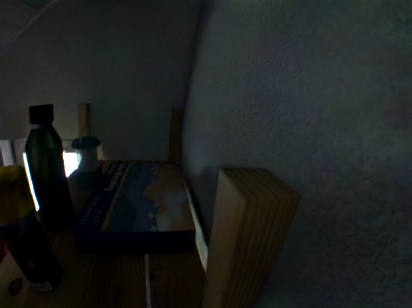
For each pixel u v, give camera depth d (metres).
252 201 0.079
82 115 0.519
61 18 0.363
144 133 0.687
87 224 0.243
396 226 0.057
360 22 0.065
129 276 0.232
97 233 0.240
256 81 0.177
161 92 0.653
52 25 0.357
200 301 0.223
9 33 0.233
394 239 0.057
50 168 0.219
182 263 0.288
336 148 0.092
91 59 0.494
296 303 0.110
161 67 0.615
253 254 0.094
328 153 0.098
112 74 0.552
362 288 0.066
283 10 0.126
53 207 0.235
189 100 0.598
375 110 0.068
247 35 0.195
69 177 0.452
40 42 0.360
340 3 0.073
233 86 0.234
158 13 0.520
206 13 0.453
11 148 0.483
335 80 0.090
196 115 0.464
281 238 0.098
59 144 0.235
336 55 0.086
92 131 0.598
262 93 0.167
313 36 0.100
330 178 0.096
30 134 0.187
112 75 0.554
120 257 0.262
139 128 0.672
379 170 0.068
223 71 0.275
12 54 0.305
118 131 0.643
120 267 0.242
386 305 0.051
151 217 0.309
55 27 0.368
